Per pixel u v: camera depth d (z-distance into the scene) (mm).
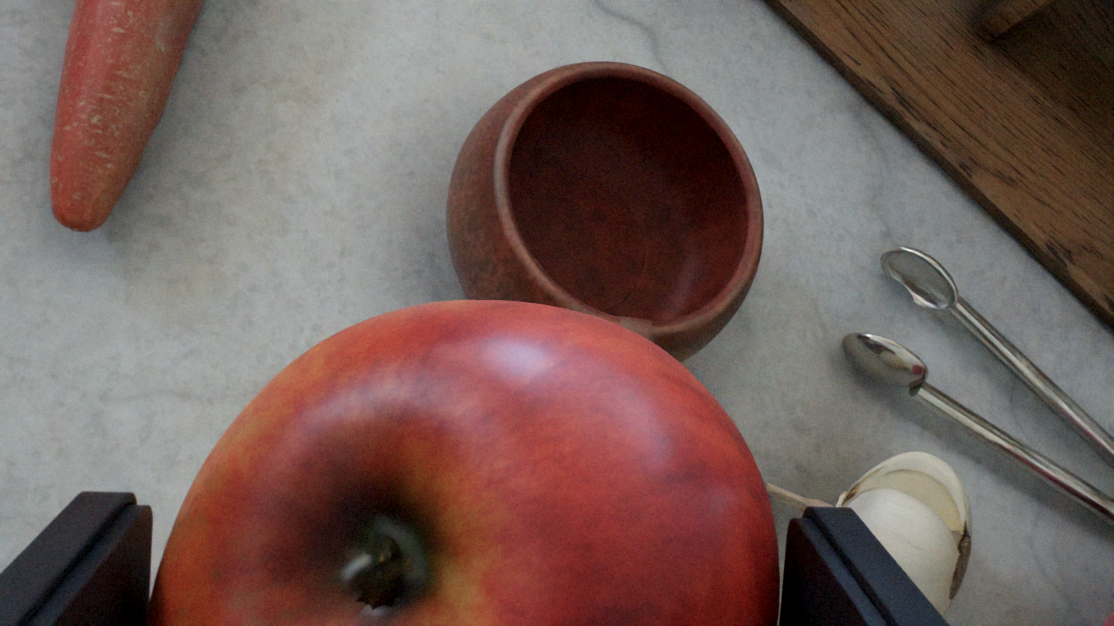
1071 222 463
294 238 337
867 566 116
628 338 131
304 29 365
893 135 456
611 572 105
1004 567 399
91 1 308
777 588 129
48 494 285
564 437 111
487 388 113
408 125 367
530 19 403
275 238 335
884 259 423
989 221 461
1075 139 484
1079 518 421
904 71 456
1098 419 444
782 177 424
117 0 308
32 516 282
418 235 354
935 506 350
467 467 109
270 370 320
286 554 111
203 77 344
